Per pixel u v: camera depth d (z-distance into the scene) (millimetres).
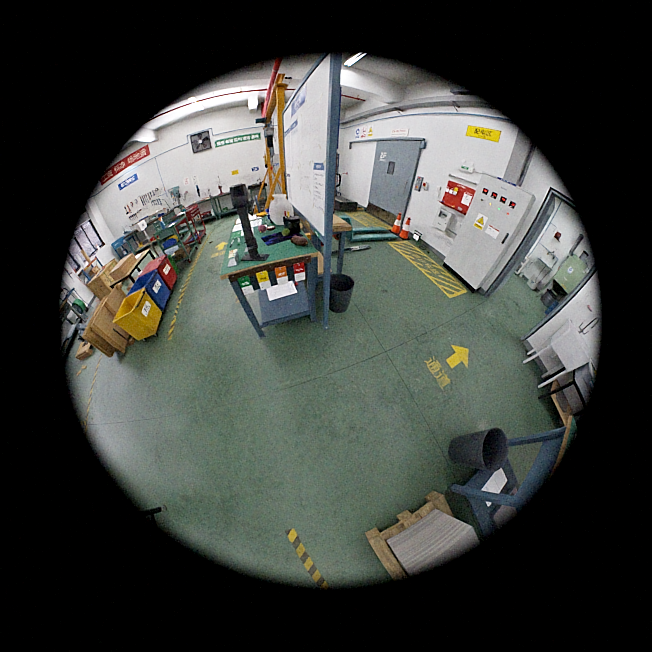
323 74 224
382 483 782
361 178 3979
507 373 1263
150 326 1241
